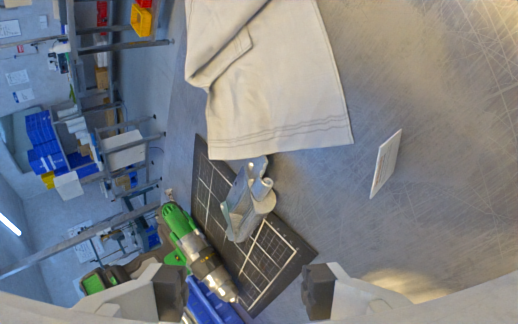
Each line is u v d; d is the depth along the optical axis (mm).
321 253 221
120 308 59
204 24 207
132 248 4278
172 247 382
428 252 141
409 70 119
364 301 66
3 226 2434
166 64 1950
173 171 441
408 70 119
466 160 110
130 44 1493
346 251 197
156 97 2338
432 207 132
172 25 1686
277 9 162
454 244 126
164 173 488
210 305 458
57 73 2742
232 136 247
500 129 92
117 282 306
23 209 3574
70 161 3797
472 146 105
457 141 111
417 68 115
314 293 77
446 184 122
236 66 215
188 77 245
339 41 143
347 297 72
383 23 119
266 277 309
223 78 239
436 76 109
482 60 89
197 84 249
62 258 3531
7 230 2520
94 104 3630
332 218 197
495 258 106
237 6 168
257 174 233
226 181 298
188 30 228
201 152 322
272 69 189
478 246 114
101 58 2717
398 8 109
